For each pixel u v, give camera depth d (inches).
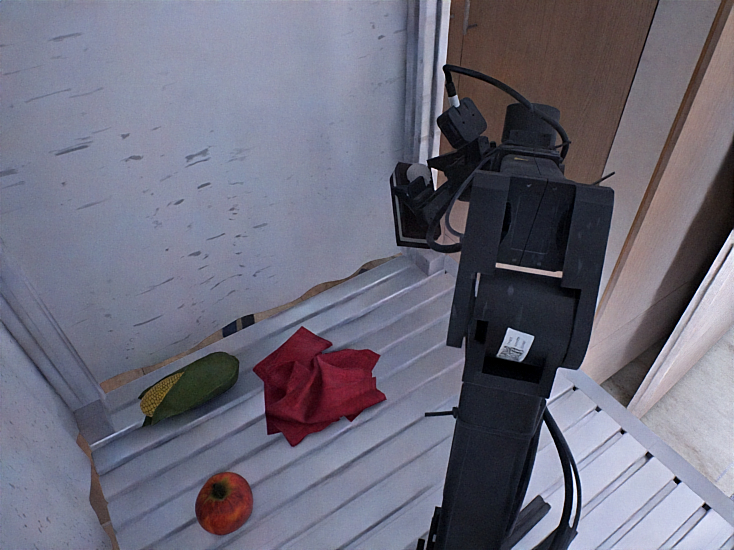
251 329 32.87
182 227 26.94
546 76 43.73
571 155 44.93
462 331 12.88
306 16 23.96
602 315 49.47
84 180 22.43
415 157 31.16
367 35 26.49
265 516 24.83
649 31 34.82
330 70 26.06
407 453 26.73
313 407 27.96
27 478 17.65
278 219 29.90
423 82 27.64
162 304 28.67
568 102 42.93
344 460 26.51
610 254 45.66
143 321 28.64
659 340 70.10
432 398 29.07
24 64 18.72
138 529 24.10
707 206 48.62
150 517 24.50
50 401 25.37
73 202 22.75
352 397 28.69
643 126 38.09
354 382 29.43
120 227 24.66
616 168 41.56
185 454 26.83
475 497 15.20
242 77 23.84
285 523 24.27
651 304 57.13
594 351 55.02
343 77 26.81
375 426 27.87
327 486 25.54
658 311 60.65
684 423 61.04
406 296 34.74
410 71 28.11
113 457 26.72
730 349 68.76
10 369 20.86
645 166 39.30
